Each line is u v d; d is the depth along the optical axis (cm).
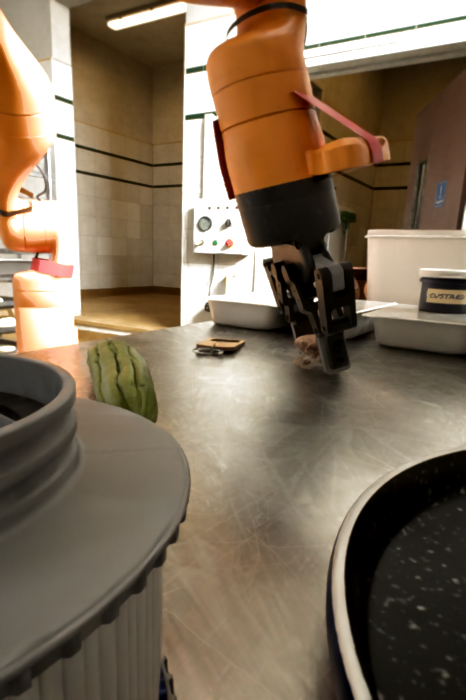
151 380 27.5
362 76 398.5
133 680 7.1
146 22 392.4
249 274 246.9
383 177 464.1
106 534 6.4
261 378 39.0
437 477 18.2
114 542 6.3
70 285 81.1
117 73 452.7
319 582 14.7
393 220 467.2
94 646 6.0
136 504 7.2
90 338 314.4
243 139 33.4
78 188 436.1
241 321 64.8
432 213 237.8
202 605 13.6
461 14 180.5
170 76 480.9
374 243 77.7
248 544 16.5
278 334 61.3
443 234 72.1
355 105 396.1
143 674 7.5
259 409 31.1
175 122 488.3
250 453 24.1
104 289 482.4
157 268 535.2
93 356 32.1
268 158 33.2
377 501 15.4
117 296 488.9
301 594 14.2
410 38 189.5
